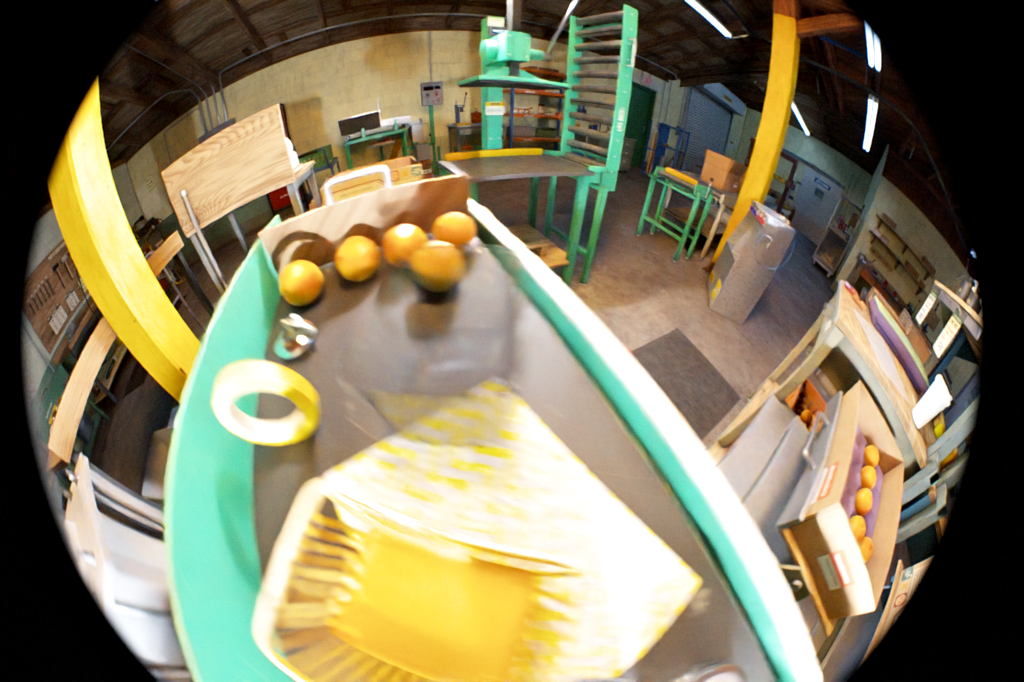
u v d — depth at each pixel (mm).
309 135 2510
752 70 1788
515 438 241
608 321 1521
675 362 1309
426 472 216
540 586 153
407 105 2867
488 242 494
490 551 115
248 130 477
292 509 178
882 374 190
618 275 1855
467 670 99
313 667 75
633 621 123
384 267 438
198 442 137
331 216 390
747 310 1456
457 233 410
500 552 115
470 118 3381
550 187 1672
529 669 102
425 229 495
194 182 449
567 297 329
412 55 2305
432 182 434
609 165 1200
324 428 240
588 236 2267
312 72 1858
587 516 191
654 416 221
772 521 280
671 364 1300
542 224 2395
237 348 249
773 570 99
